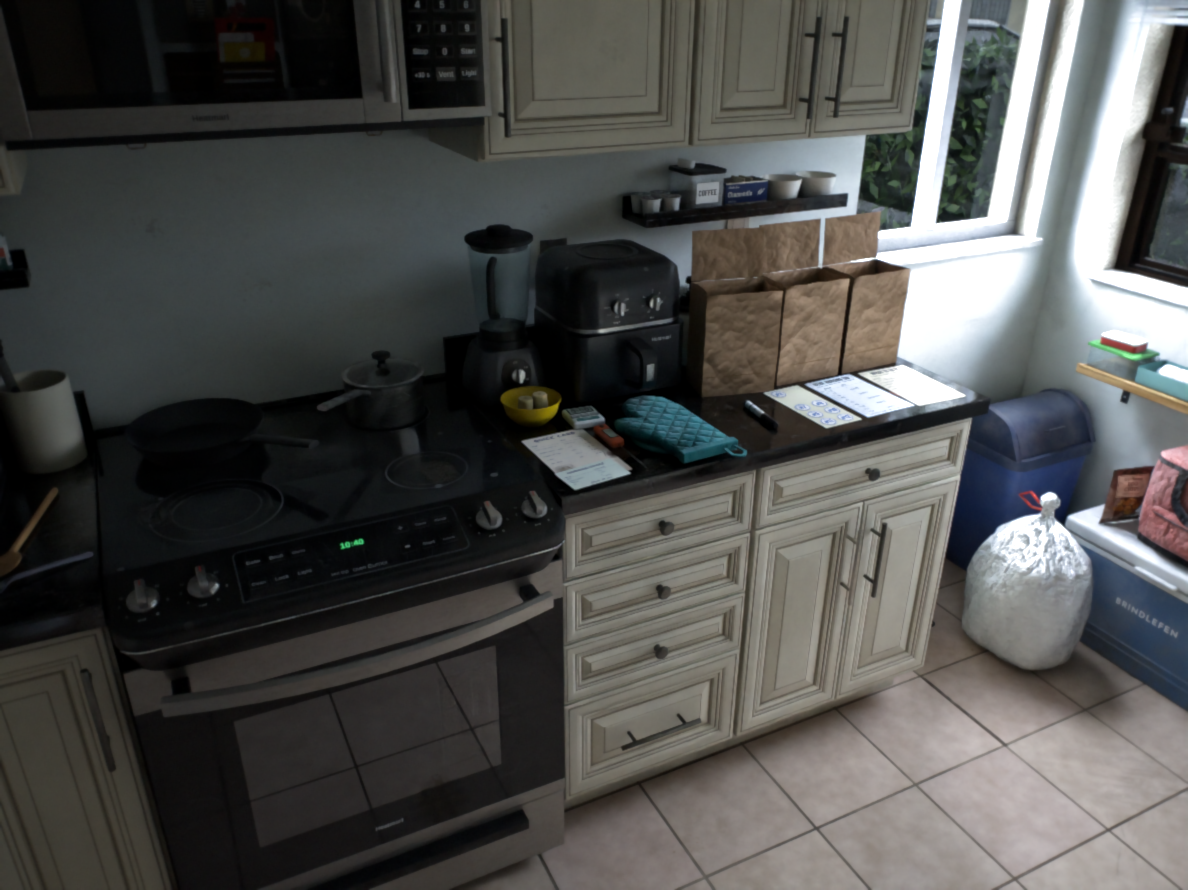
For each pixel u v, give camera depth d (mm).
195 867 1674
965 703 2589
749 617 2127
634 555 1897
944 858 2125
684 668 2097
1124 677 2692
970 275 2951
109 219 1825
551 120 1810
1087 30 2769
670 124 1921
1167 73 2751
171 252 1898
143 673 1483
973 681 2672
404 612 1660
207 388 2035
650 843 2156
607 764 2113
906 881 2069
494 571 1659
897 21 2075
